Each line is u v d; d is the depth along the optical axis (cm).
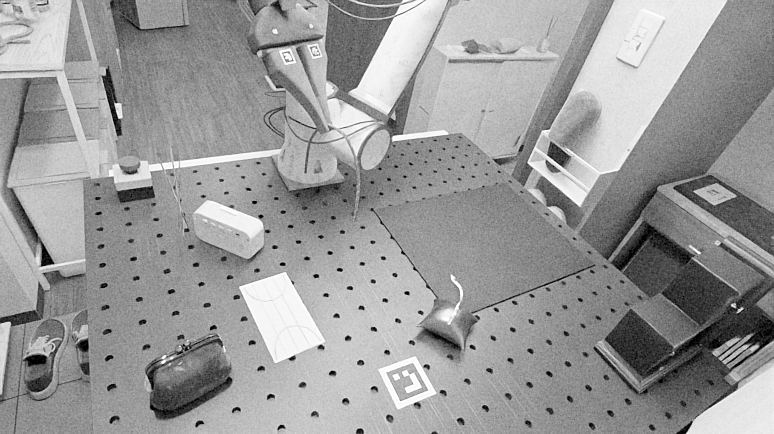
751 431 31.6
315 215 94.4
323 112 55.3
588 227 128.0
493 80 236.3
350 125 84.2
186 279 75.1
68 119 163.6
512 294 86.0
